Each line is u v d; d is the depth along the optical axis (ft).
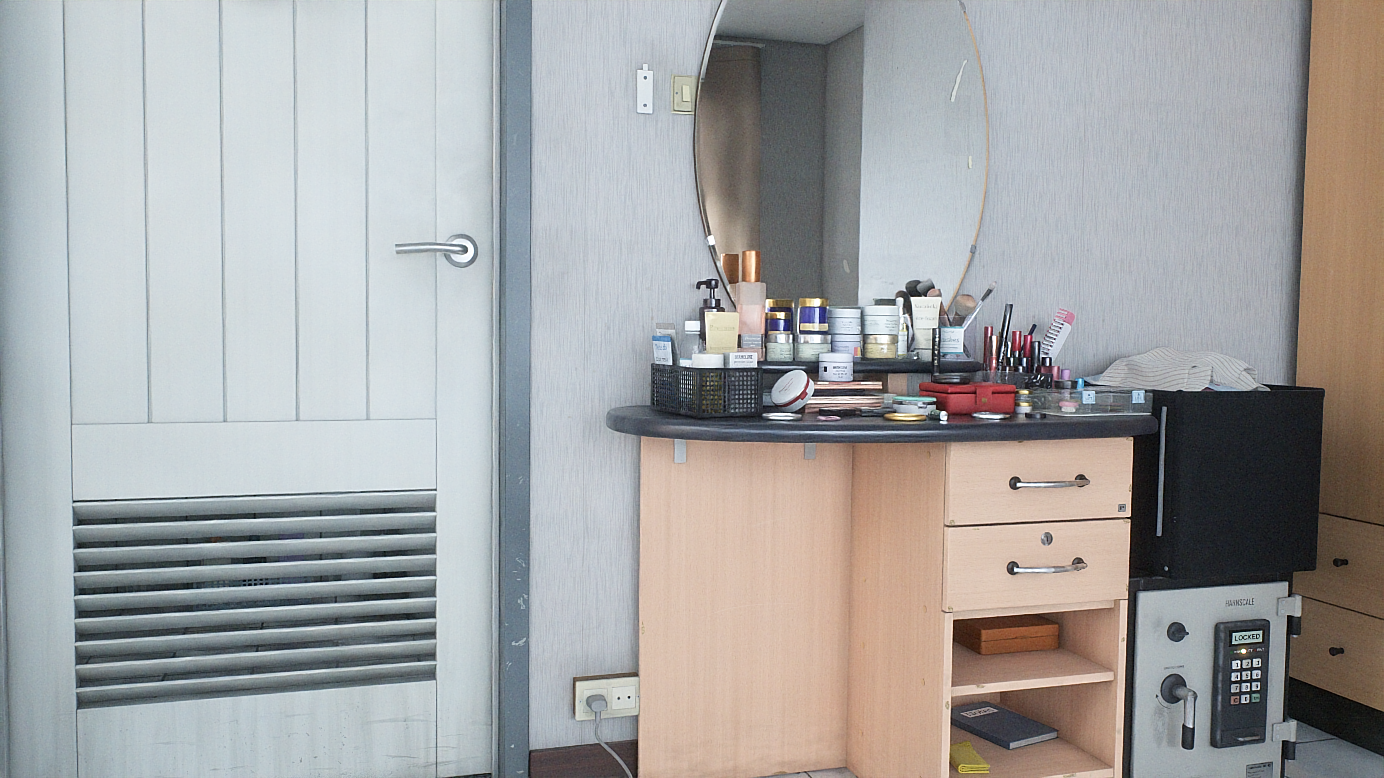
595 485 6.918
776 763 7.218
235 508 6.645
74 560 6.375
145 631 10.352
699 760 7.061
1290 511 6.782
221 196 6.490
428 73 6.785
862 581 7.118
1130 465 6.458
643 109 6.851
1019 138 7.652
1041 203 7.731
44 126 6.186
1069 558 6.373
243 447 6.584
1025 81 7.640
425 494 6.911
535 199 6.709
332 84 6.628
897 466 6.670
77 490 6.339
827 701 7.300
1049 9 7.663
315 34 6.584
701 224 7.022
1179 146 8.038
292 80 6.562
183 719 6.572
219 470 6.552
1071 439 6.331
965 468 6.142
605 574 6.969
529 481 6.777
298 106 6.580
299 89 6.576
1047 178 7.734
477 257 6.917
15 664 6.295
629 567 7.012
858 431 5.774
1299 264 8.414
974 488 6.165
